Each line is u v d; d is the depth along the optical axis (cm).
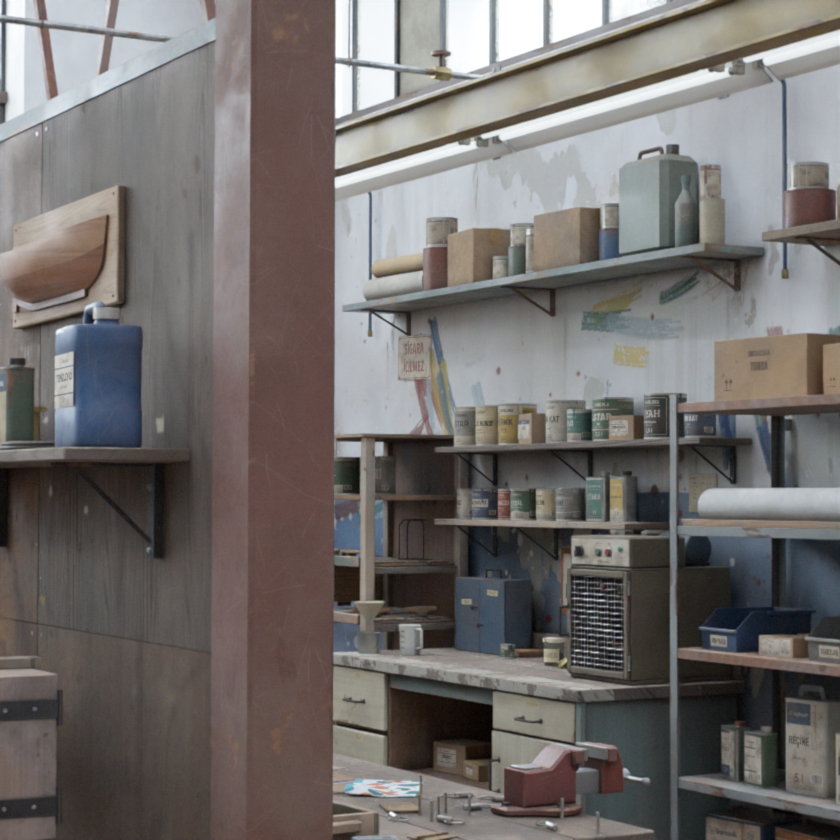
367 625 832.5
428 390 896.5
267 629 332.7
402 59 945.7
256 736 331.1
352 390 959.2
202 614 354.9
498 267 812.5
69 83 1019.7
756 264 701.1
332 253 341.1
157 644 372.8
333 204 341.6
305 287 338.3
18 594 441.2
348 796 426.1
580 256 756.6
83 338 356.9
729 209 714.7
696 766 686.0
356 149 645.7
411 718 779.7
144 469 379.9
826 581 666.3
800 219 648.1
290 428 336.0
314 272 339.2
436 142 600.4
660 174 716.6
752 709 697.8
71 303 410.9
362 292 952.6
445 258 848.1
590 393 787.0
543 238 775.8
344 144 653.0
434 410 891.6
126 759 384.5
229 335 340.4
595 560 694.6
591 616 711.0
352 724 801.4
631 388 763.6
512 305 837.7
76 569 410.3
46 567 426.0
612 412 747.0
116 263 389.6
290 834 333.6
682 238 705.0
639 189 727.1
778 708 680.1
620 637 679.2
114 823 389.2
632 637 676.0
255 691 331.2
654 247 718.4
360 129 643.7
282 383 335.6
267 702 332.3
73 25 698.3
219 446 343.0
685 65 492.4
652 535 717.2
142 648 378.6
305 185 338.9
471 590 822.2
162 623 370.7
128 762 383.6
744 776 640.5
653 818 676.3
